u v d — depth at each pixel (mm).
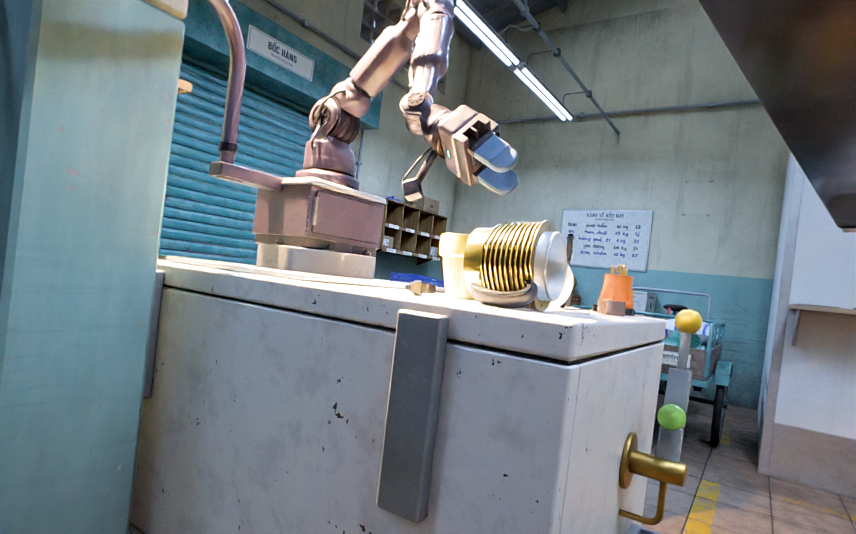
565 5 5922
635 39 5501
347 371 631
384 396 596
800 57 144
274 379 706
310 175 962
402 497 549
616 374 635
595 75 5726
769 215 4723
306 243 908
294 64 3866
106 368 766
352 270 946
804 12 123
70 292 715
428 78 770
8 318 659
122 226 765
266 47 3642
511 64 3807
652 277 5267
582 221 5698
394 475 557
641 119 5419
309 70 3994
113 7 725
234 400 753
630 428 751
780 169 4696
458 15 3170
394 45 917
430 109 727
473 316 537
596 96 5706
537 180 6046
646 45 5433
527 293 556
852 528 2154
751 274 4776
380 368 602
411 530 564
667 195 5231
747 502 2310
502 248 586
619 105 5557
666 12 5338
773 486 2572
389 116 5416
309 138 4463
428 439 539
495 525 508
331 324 651
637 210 5375
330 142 977
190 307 832
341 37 4720
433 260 6411
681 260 5122
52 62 671
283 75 3793
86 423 750
